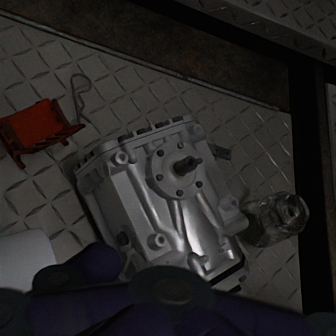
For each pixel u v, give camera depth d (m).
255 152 0.815
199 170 0.550
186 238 0.537
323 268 0.769
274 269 0.745
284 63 0.945
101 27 0.753
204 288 0.117
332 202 0.810
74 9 0.740
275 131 0.856
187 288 0.115
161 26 0.814
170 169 0.532
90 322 0.104
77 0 0.749
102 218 0.607
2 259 0.483
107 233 0.604
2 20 0.677
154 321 0.103
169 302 0.110
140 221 0.523
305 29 0.843
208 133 0.781
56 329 0.100
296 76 0.967
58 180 0.630
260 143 0.826
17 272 0.483
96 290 0.112
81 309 0.105
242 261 0.563
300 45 0.866
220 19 0.814
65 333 0.101
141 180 0.531
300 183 2.173
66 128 0.614
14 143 0.583
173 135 0.569
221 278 0.535
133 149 0.530
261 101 0.866
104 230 0.603
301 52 0.885
